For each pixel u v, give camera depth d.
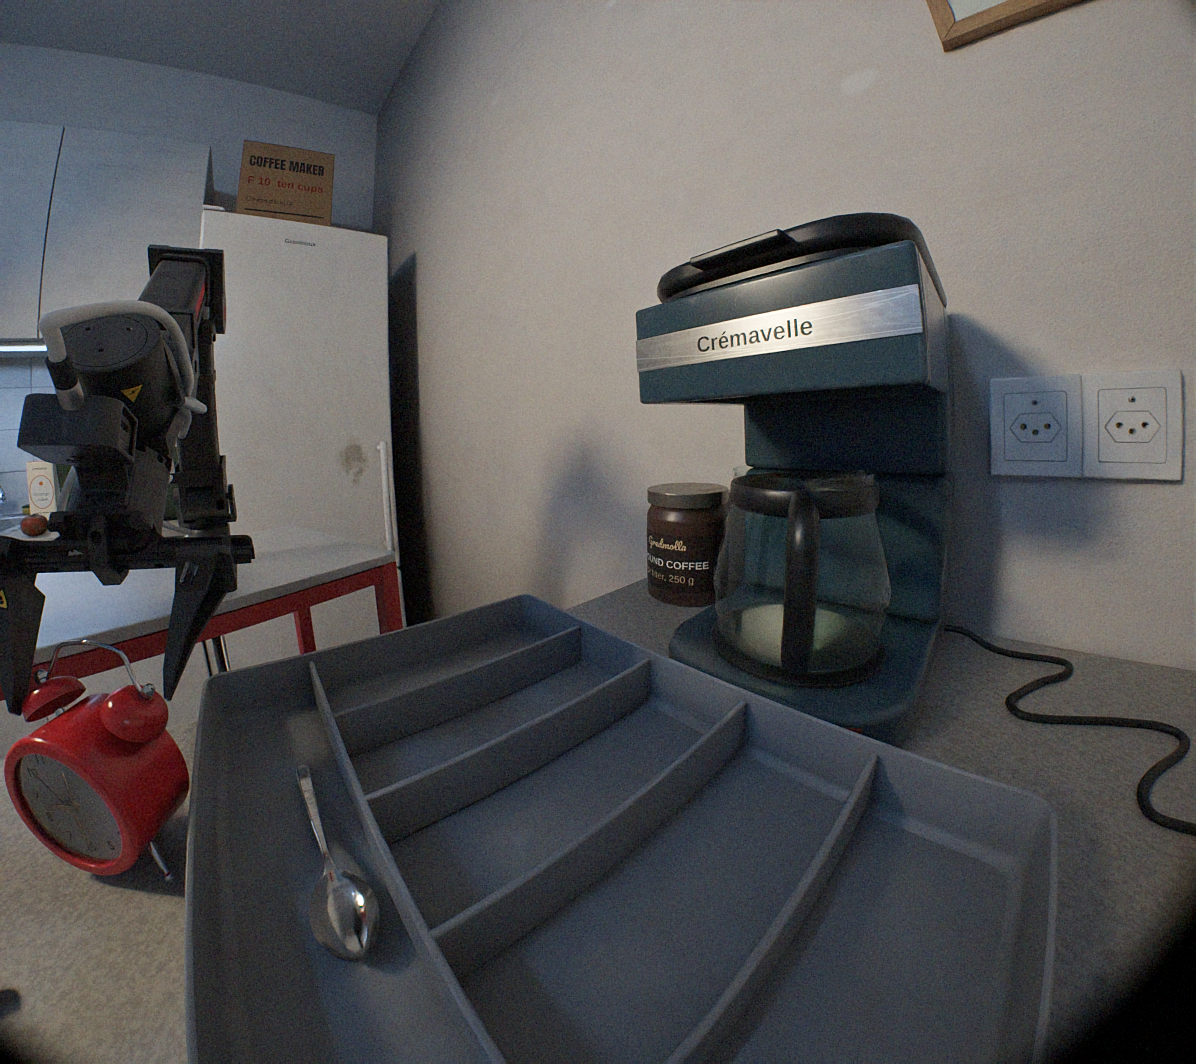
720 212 0.517
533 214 0.847
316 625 1.140
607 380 0.708
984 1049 0.055
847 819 0.137
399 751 0.243
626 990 0.105
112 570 0.191
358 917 0.131
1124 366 0.219
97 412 0.157
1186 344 0.181
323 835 0.164
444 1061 0.082
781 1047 0.077
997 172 0.275
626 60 0.611
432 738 0.258
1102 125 0.201
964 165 0.296
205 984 0.080
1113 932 0.068
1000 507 0.301
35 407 0.141
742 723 0.228
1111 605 0.225
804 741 0.200
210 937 0.101
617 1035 0.089
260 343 1.057
